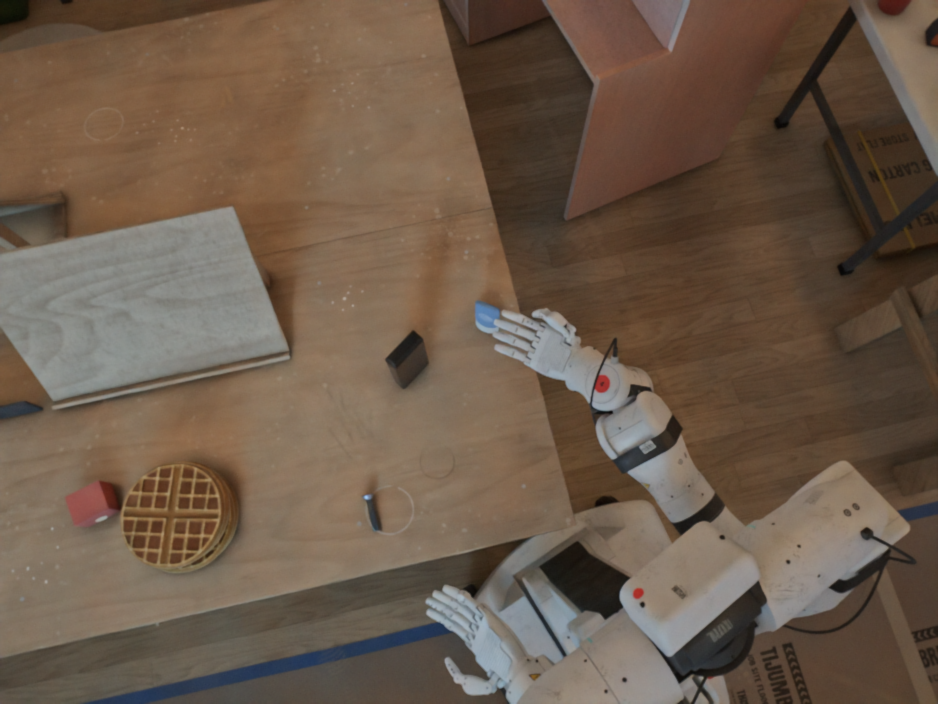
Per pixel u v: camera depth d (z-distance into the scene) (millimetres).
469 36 2567
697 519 1010
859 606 1969
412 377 1288
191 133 1499
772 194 2395
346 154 1474
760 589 698
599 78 1696
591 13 1783
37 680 1944
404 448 1273
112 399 1312
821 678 1912
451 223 1418
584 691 703
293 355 1333
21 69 1563
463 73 2579
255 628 1980
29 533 1235
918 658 1922
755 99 2521
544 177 2432
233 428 1290
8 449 1285
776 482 2084
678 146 2218
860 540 749
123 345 1249
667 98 1914
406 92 1522
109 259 1141
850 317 2247
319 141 1486
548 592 1510
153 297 1199
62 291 1162
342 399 1304
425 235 1410
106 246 1126
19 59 1572
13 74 1559
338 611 1991
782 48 2592
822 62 2161
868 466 2094
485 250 1397
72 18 2698
